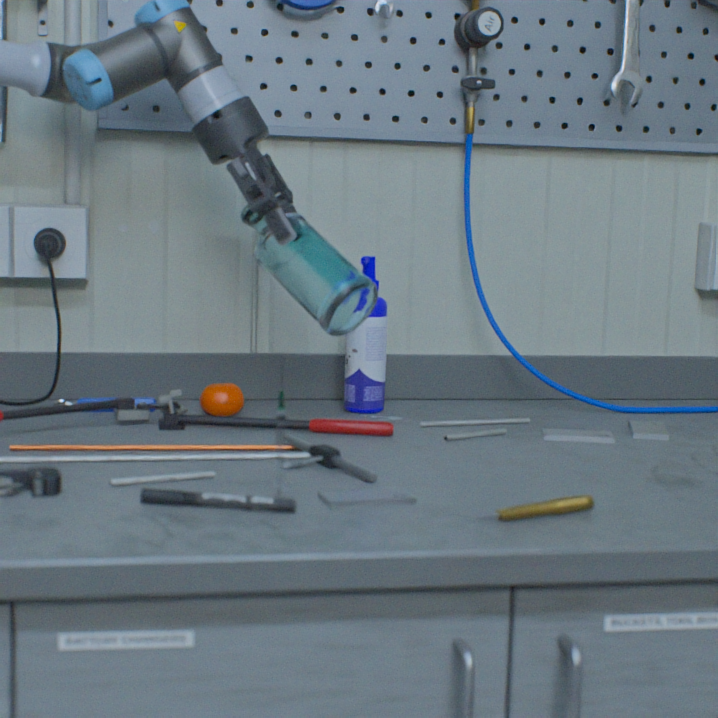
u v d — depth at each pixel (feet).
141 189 5.182
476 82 5.150
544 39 5.337
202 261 5.271
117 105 5.052
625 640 3.455
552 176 5.499
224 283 5.301
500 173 5.454
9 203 4.966
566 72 5.443
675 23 5.434
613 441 4.675
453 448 4.487
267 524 3.419
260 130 4.507
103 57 4.305
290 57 5.151
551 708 3.444
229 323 5.329
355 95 5.223
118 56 4.326
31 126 5.065
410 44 5.235
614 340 5.663
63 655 3.170
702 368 5.695
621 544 3.337
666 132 5.498
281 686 3.290
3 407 4.985
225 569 3.114
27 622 3.141
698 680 3.515
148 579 3.082
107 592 3.067
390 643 3.329
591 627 3.431
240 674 3.264
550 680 3.431
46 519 3.396
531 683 3.422
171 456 4.134
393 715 3.360
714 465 4.347
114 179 5.156
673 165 5.595
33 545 3.156
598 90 5.413
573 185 5.522
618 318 5.652
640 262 5.632
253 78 5.136
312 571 3.157
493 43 5.299
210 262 5.277
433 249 5.447
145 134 5.153
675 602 3.467
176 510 3.531
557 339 5.612
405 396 5.455
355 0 5.167
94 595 3.063
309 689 3.305
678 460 4.409
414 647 3.343
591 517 3.603
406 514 3.569
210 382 5.288
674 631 3.479
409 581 3.209
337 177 5.325
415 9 5.218
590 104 5.416
